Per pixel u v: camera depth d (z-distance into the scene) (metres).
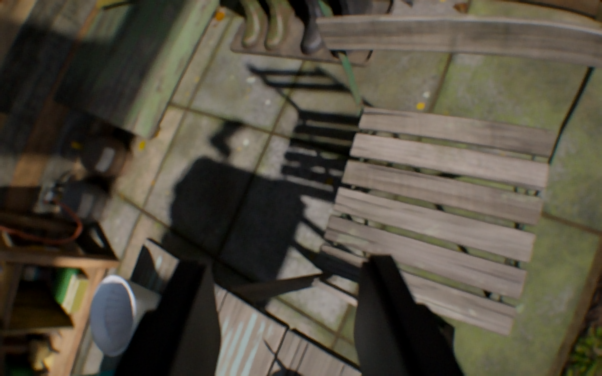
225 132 1.457
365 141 0.633
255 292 0.626
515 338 0.782
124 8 1.382
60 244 1.703
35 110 1.458
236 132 1.425
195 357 0.060
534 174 0.481
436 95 1.051
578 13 0.876
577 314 0.726
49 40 1.396
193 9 1.579
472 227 0.508
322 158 1.190
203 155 1.486
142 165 1.690
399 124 0.609
